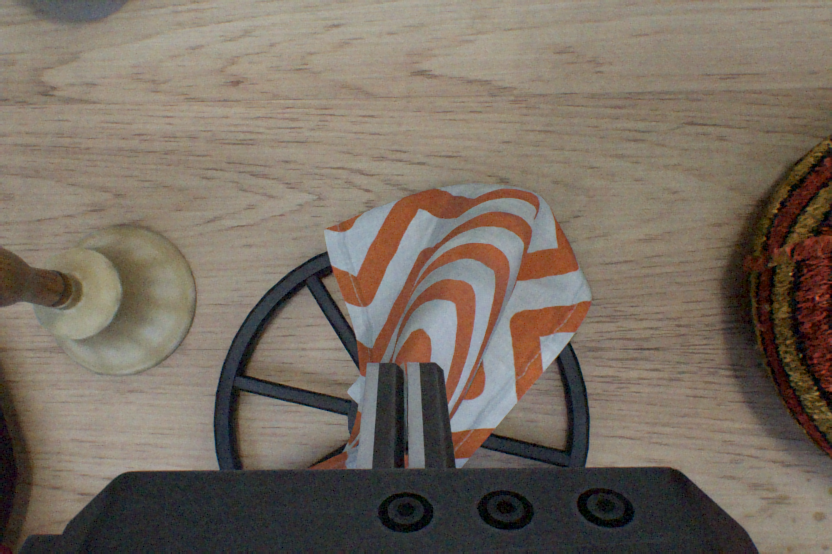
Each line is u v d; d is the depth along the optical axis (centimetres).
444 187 37.5
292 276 37.9
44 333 40.2
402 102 40.4
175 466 39.1
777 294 30.0
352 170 40.1
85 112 41.4
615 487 11.5
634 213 39.0
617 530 10.6
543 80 40.0
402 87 40.5
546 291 37.0
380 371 17.7
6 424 37.6
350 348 37.4
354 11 41.1
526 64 40.2
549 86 40.0
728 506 37.3
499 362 36.8
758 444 37.5
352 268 37.7
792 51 39.4
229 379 37.6
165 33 41.6
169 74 41.3
